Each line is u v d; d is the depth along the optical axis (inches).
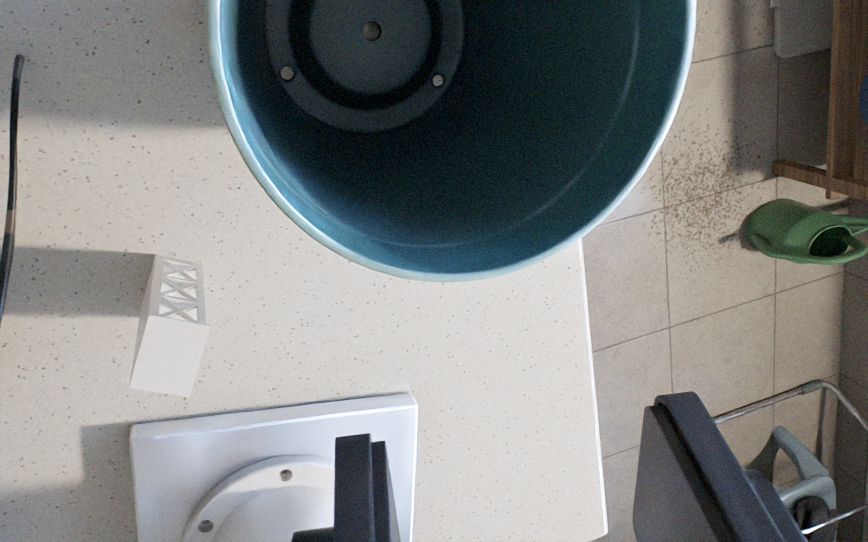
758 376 72.78
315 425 17.72
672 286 65.89
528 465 21.13
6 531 16.89
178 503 17.23
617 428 69.10
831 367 75.67
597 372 66.27
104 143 14.99
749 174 64.69
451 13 16.28
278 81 15.47
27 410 16.18
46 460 16.67
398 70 15.87
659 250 64.20
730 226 65.83
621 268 63.53
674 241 64.40
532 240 11.76
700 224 64.72
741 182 64.69
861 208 68.08
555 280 19.45
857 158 59.21
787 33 61.25
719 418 72.06
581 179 12.37
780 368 73.40
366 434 4.11
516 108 14.81
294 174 12.30
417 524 20.54
